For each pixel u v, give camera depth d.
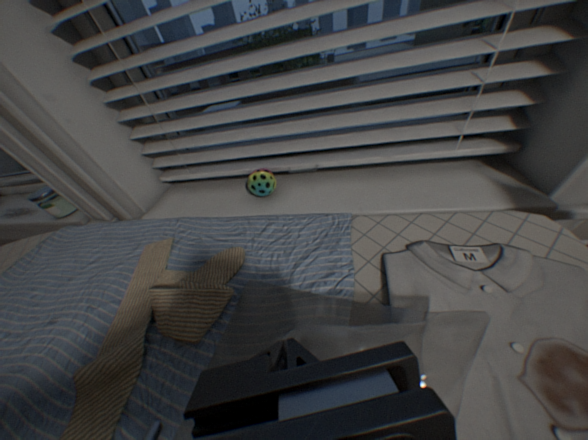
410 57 0.317
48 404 0.200
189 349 0.215
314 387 0.068
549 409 0.133
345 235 0.285
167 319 0.228
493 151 0.385
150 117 0.520
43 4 0.349
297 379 0.070
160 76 0.413
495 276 0.204
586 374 0.138
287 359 0.109
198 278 0.275
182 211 0.515
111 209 0.579
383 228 0.283
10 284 0.349
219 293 0.232
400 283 0.214
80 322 0.265
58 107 0.370
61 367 0.226
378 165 0.496
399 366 0.068
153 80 0.412
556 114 0.317
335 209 0.412
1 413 0.201
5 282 0.356
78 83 0.401
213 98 0.402
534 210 0.331
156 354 0.217
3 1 0.303
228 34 0.327
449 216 0.275
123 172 0.487
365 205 0.404
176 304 0.231
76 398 0.189
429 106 0.365
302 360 0.108
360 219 0.303
